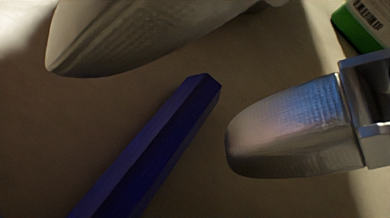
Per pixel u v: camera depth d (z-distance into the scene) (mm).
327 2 435
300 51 331
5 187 143
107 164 172
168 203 177
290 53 319
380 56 156
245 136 157
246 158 156
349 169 154
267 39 312
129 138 186
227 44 277
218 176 202
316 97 153
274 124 154
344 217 237
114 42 81
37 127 164
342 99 150
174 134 180
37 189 149
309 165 153
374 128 143
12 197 143
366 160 150
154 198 175
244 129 158
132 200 149
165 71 227
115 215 142
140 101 203
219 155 211
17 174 148
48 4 208
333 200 241
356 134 147
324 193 240
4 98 163
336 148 148
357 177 269
